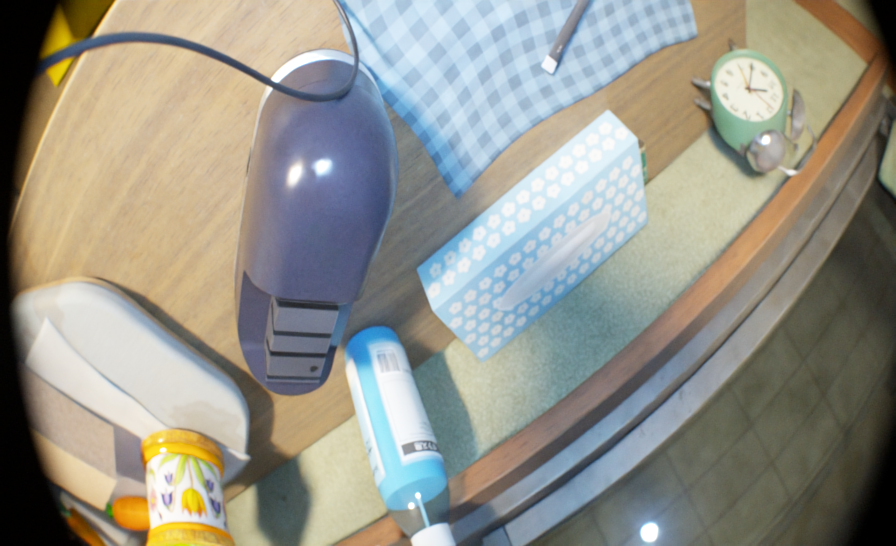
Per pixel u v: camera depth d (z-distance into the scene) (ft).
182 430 1.146
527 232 1.234
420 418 1.252
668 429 1.289
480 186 1.270
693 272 1.427
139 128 0.718
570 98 1.206
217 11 0.681
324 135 0.671
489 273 1.268
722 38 1.304
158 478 1.017
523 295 1.407
